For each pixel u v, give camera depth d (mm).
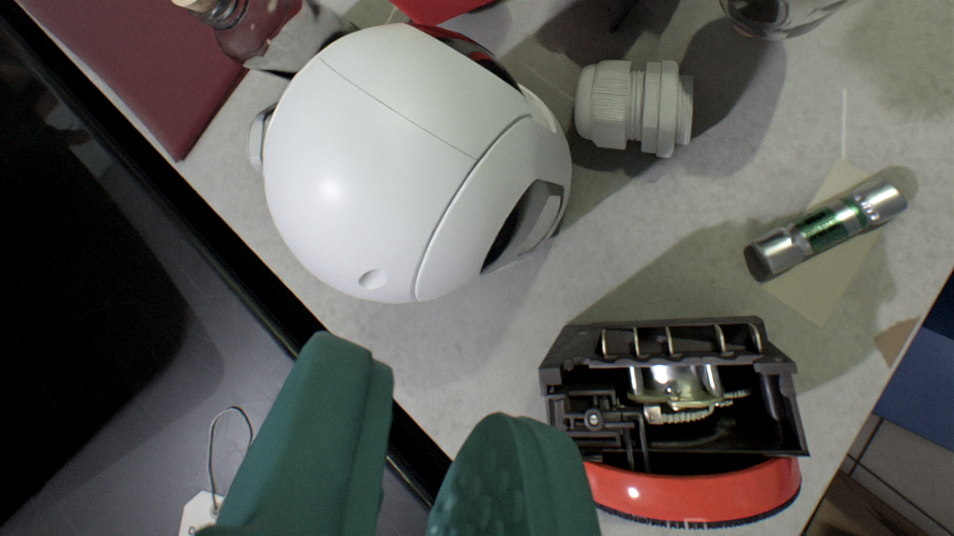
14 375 283
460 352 215
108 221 294
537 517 51
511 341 211
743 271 197
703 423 154
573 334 187
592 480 139
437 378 215
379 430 51
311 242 113
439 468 235
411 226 108
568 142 226
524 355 209
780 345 188
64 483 259
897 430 887
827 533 675
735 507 125
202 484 241
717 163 209
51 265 296
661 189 212
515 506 53
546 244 218
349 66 119
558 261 215
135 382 263
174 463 247
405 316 225
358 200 107
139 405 260
